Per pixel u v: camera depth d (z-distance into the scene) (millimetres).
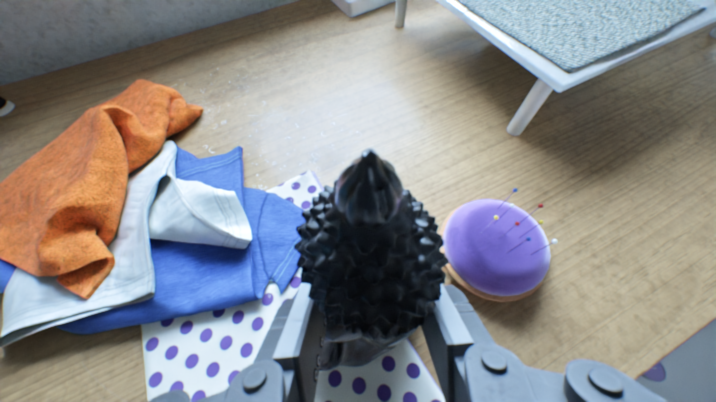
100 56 424
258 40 401
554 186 263
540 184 265
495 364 57
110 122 250
